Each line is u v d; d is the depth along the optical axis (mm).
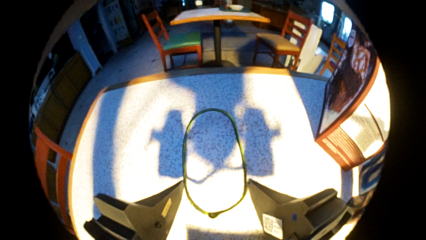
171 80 229
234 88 203
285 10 2030
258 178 123
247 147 146
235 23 2957
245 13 743
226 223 98
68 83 1225
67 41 807
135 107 198
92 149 153
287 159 131
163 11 3321
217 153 145
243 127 162
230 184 123
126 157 146
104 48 2570
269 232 52
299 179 113
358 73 53
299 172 118
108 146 156
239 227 93
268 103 181
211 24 2922
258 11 2284
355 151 71
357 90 55
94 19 2532
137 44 2641
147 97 209
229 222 98
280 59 1611
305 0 1691
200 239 87
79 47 1238
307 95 188
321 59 1041
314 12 1612
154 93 213
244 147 146
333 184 93
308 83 207
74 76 1371
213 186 123
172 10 3598
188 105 189
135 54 2166
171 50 1031
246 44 1915
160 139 160
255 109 177
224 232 91
